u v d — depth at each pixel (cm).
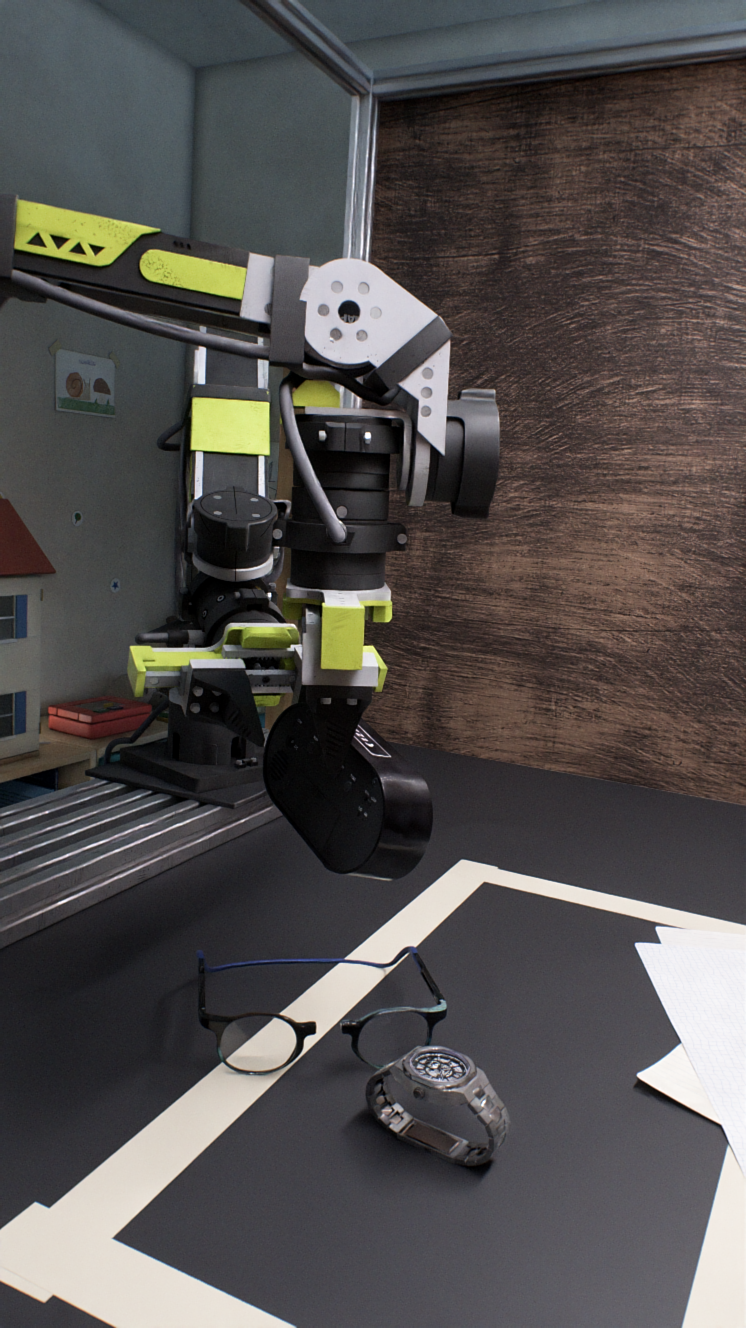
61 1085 57.8
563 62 122.3
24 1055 60.5
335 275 53.3
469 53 241.5
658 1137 56.7
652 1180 52.9
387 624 144.8
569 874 97.3
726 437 121.8
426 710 143.6
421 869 95.9
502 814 115.1
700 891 95.1
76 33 238.9
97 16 243.9
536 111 127.2
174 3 241.3
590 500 129.9
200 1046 62.8
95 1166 51.1
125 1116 55.3
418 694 143.9
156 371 279.5
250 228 274.8
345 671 52.9
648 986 75.0
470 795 121.8
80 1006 66.6
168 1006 67.4
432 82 129.7
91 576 267.6
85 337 254.4
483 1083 53.6
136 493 278.9
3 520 211.0
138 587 284.9
